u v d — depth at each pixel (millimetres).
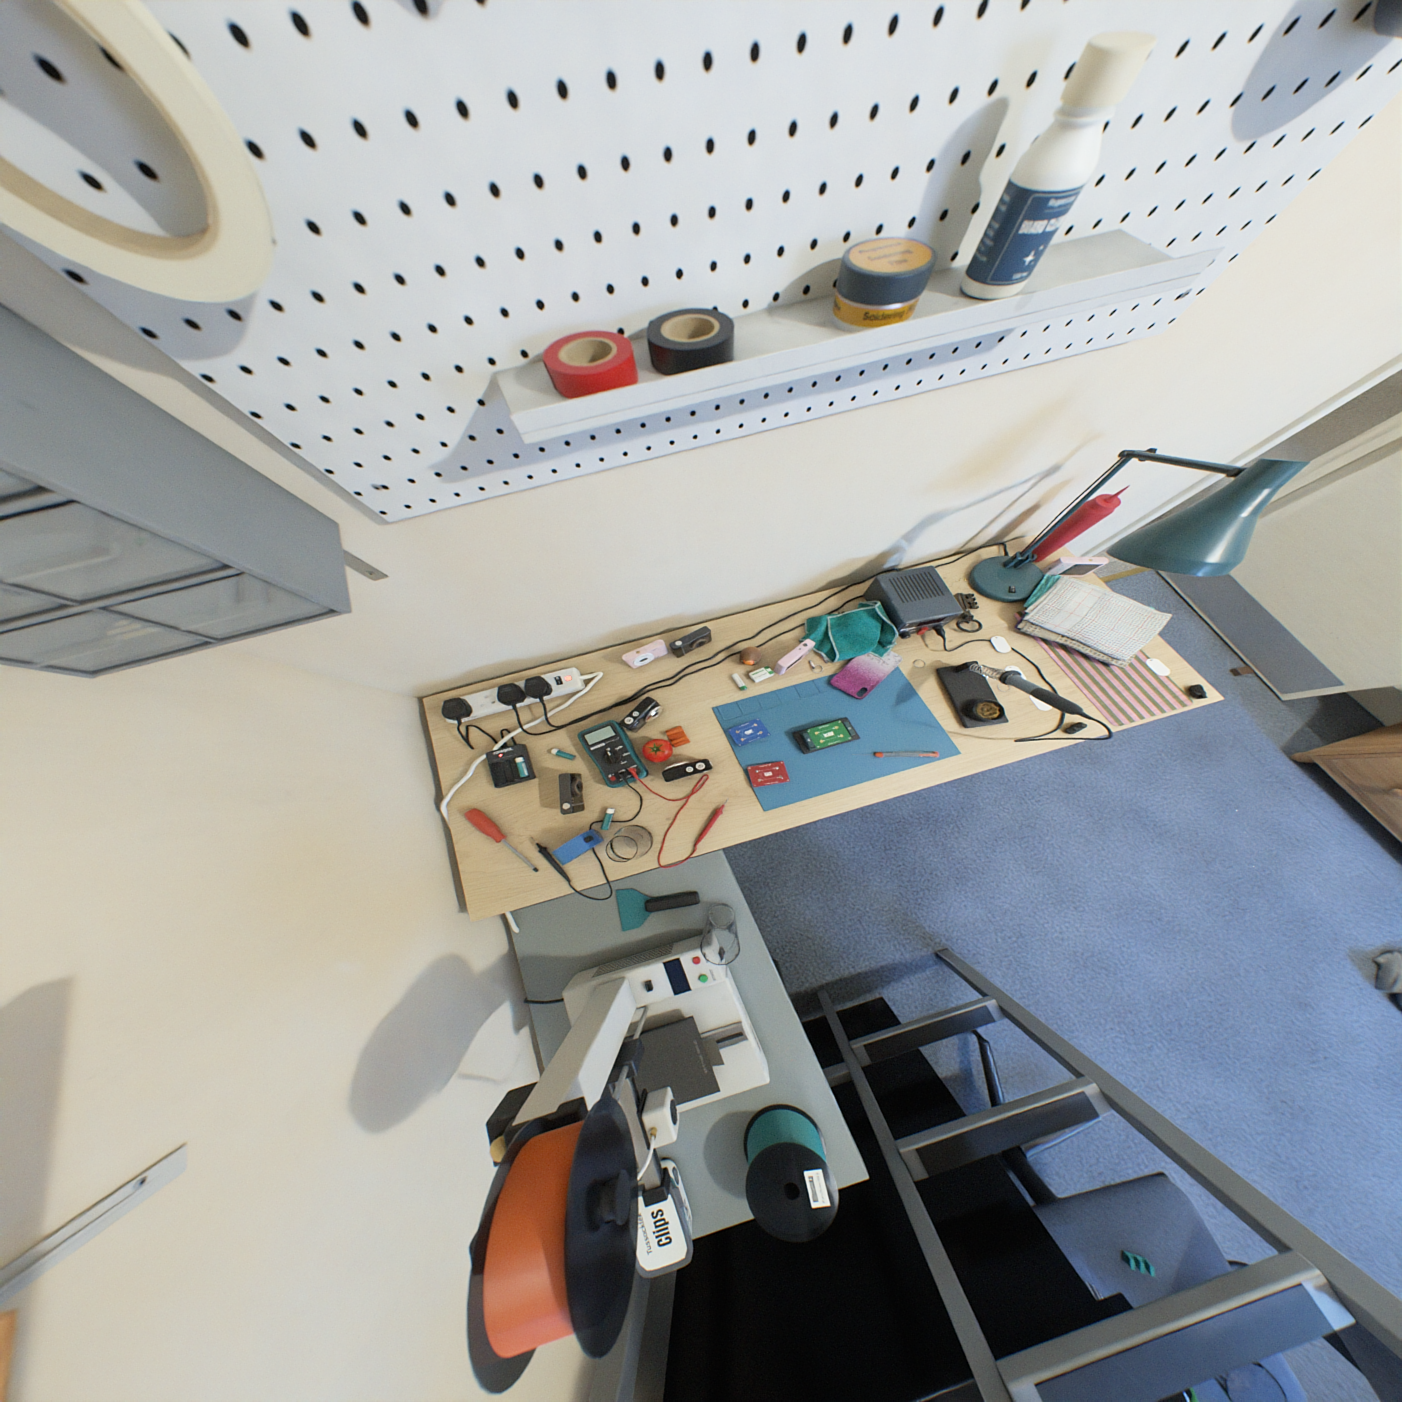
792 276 275
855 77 200
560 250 230
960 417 475
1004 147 241
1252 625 1424
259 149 174
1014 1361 419
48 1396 229
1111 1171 1021
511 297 244
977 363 387
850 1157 601
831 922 1252
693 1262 653
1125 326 394
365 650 602
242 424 282
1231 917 1203
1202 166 279
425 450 320
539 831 682
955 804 1359
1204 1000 1135
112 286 198
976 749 694
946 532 765
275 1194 343
